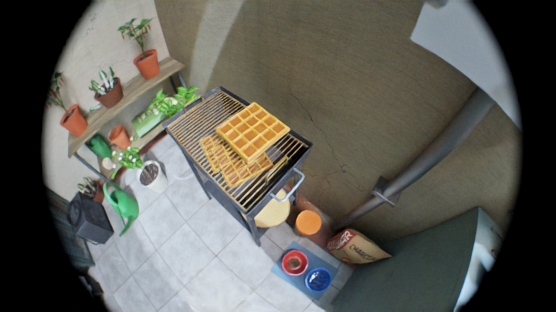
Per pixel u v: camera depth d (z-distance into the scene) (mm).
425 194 466
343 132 570
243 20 509
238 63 690
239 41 595
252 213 440
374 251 658
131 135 1138
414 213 550
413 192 501
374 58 347
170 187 1131
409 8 219
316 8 346
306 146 539
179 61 1099
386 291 470
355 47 360
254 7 446
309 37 419
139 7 718
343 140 593
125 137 1022
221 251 927
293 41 459
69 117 582
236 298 770
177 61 1086
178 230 967
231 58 697
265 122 552
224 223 1027
